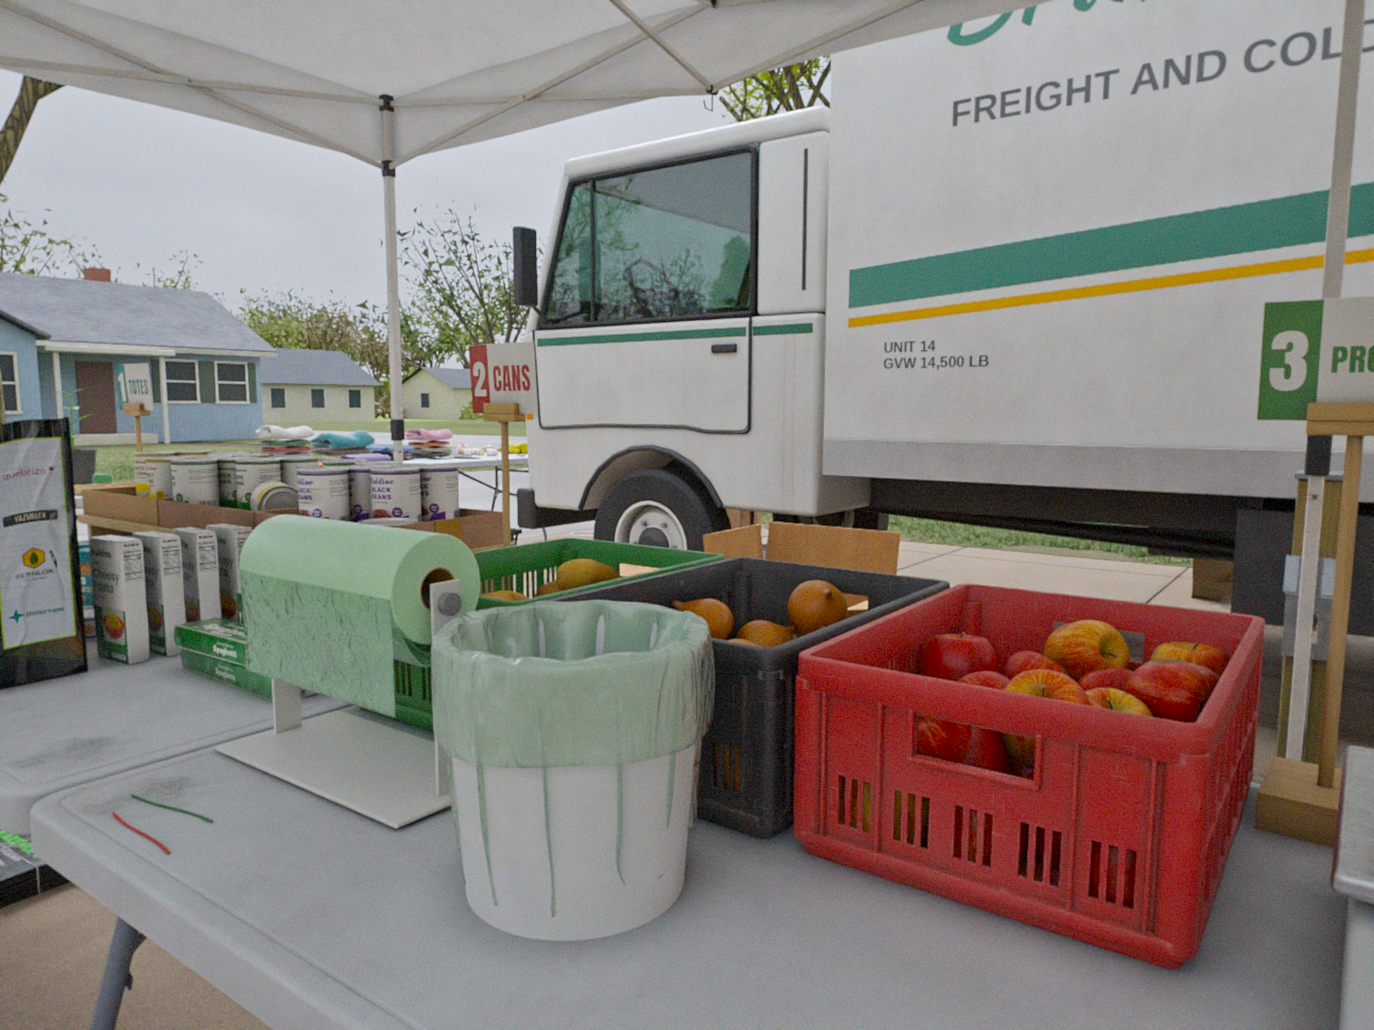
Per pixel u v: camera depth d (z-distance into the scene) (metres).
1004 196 3.340
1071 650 0.932
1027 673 0.776
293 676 1.049
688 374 4.479
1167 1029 0.560
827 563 2.558
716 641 0.805
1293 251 2.846
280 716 1.040
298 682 1.055
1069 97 3.181
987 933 0.662
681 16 2.693
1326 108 2.766
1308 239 2.820
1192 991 0.597
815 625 1.119
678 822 0.690
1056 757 0.648
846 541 2.530
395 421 3.646
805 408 4.125
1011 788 0.669
